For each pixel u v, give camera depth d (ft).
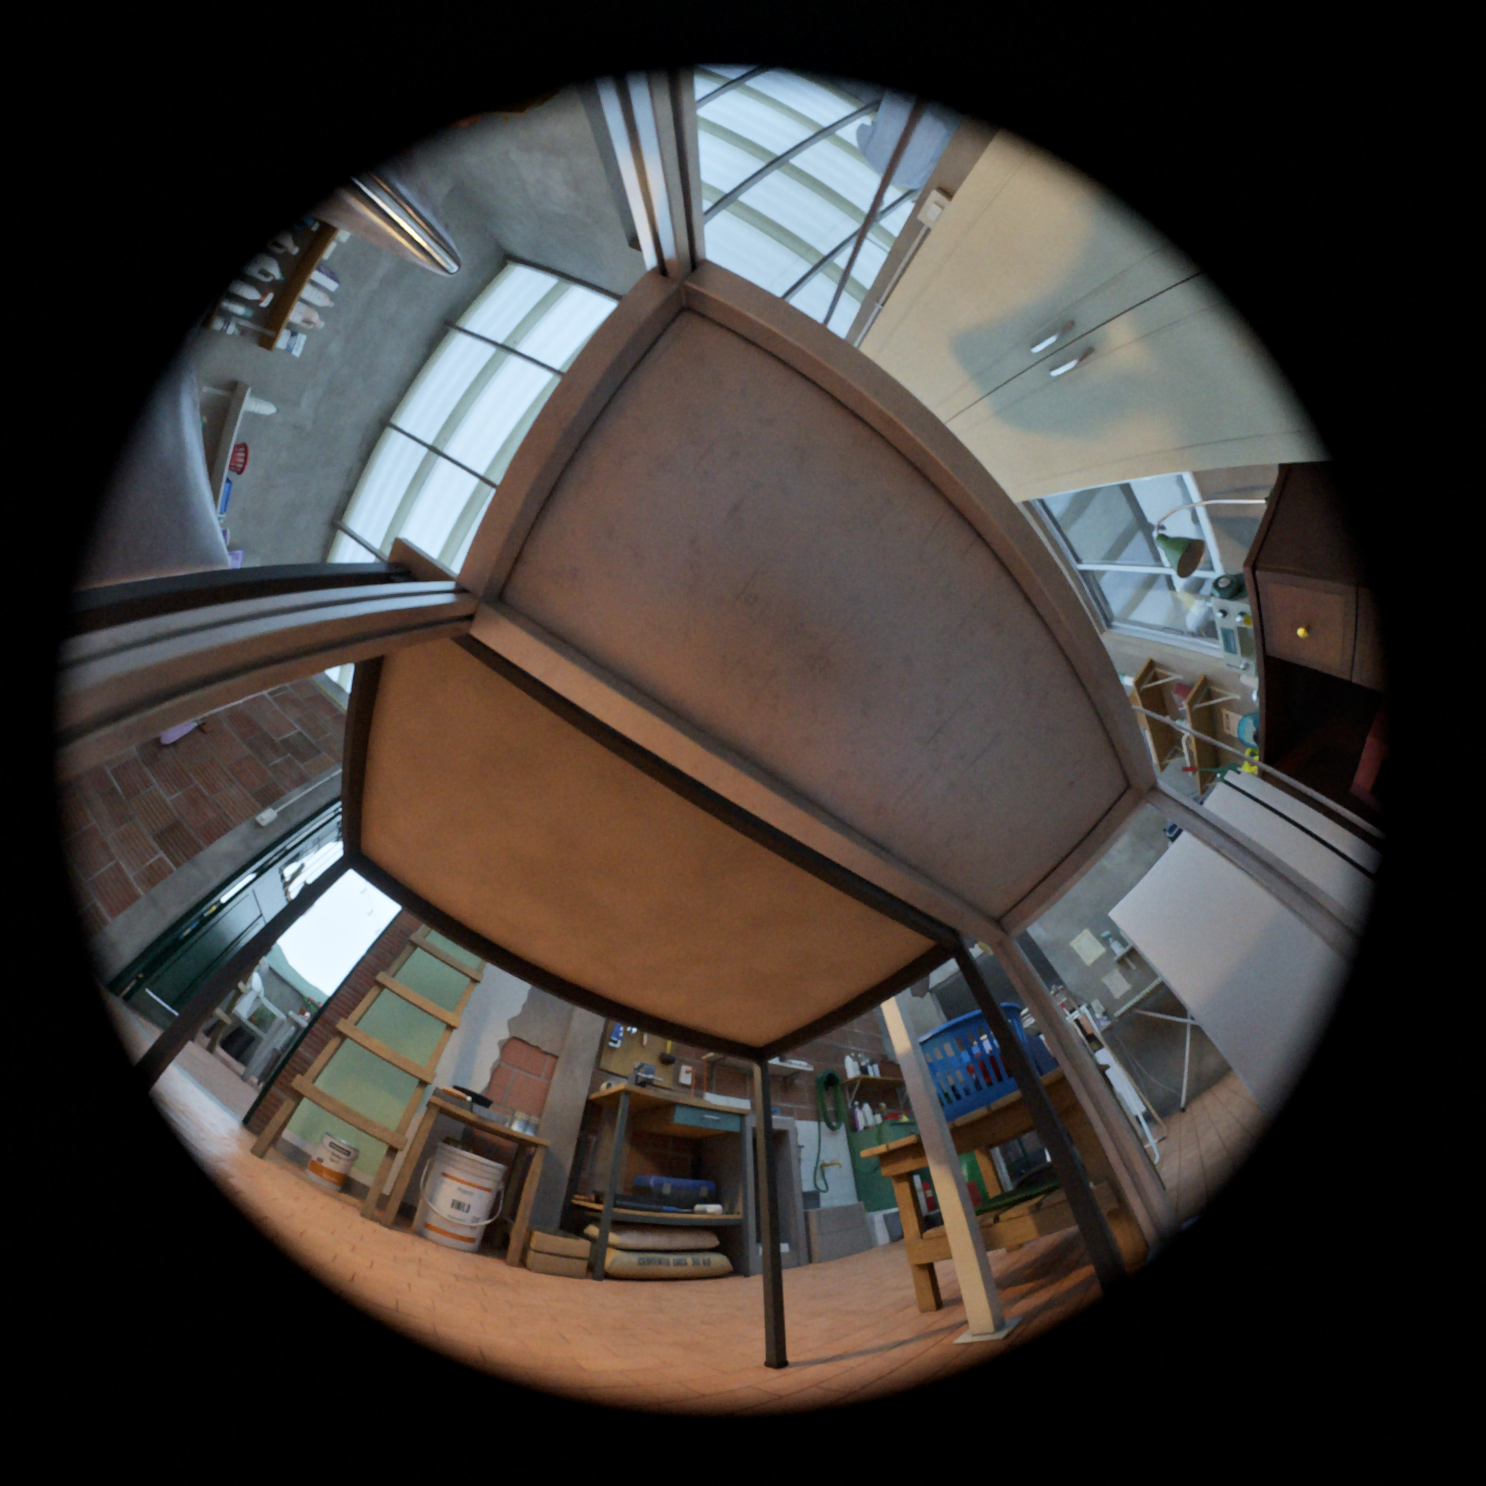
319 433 3.836
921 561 1.028
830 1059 8.407
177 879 2.057
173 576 0.284
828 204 3.050
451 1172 2.067
